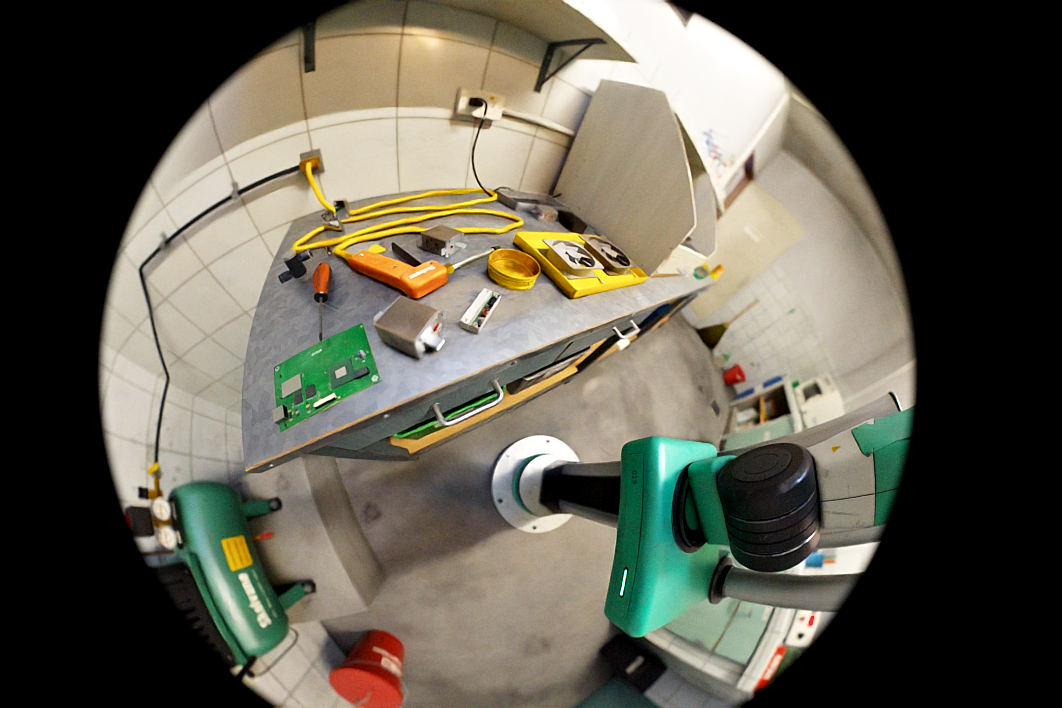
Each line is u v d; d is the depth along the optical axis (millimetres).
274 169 128
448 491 777
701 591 113
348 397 148
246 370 119
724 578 109
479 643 434
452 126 263
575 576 680
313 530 374
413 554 607
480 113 242
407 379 170
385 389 161
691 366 1699
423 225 296
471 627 478
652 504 178
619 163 320
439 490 770
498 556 683
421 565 591
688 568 132
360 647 233
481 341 207
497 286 253
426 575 573
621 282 319
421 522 685
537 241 342
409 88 140
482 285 247
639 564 149
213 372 297
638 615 106
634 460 232
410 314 167
